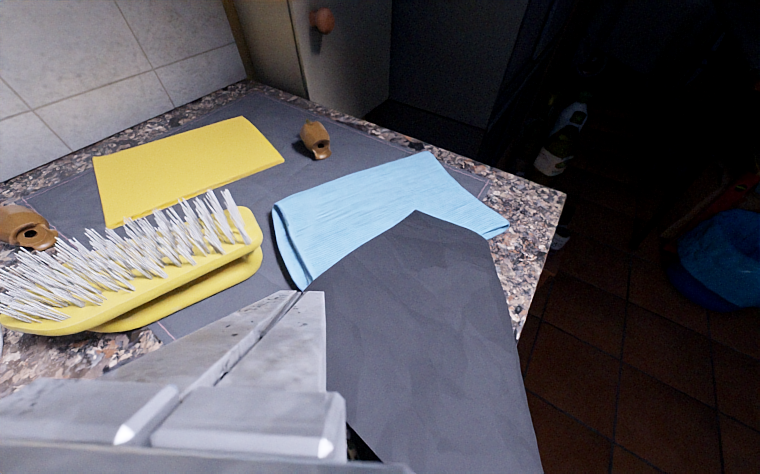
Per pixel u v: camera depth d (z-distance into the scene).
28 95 0.327
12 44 0.303
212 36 0.458
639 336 1.140
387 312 0.159
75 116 0.366
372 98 0.690
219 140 0.393
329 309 0.131
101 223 0.303
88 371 0.212
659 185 1.740
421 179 0.332
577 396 0.999
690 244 1.193
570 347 1.106
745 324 1.181
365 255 0.179
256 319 0.088
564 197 0.346
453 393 0.153
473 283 0.219
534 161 0.872
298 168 0.368
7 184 0.340
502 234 0.306
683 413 0.972
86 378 0.209
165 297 0.231
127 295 0.185
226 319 0.088
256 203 0.326
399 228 0.249
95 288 0.184
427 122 0.800
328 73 0.531
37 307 0.160
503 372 0.178
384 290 0.168
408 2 0.628
